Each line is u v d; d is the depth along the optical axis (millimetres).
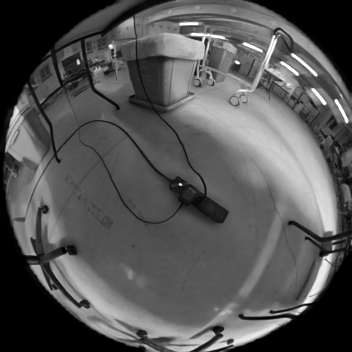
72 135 472
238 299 177
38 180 234
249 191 439
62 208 259
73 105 740
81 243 223
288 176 533
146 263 260
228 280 243
